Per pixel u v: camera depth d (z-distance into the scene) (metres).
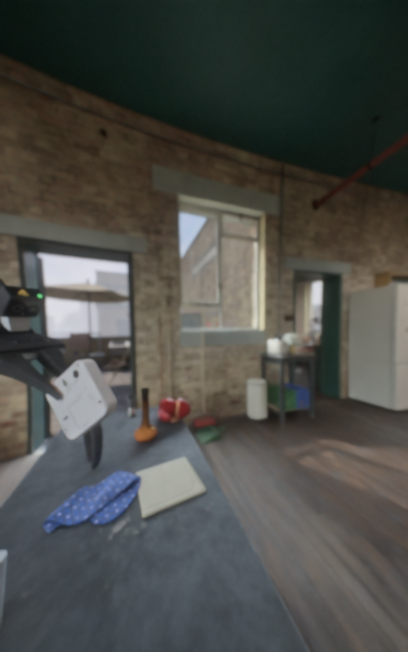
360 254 3.526
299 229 3.091
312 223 3.166
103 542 0.410
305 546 1.170
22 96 1.999
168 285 2.461
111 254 2.293
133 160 2.300
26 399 2.041
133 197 2.307
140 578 0.353
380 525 1.307
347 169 3.152
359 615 0.936
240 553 0.383
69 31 1.800
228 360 2.767
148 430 0.737
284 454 1.953
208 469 0.594
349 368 3.472
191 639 0.292
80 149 2.140
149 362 2.416
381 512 1.392
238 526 0.430
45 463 0.654
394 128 2.625
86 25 1.766
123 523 0.444
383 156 2.380
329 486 1.581
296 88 2.145
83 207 2.156
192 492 0.507
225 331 2.728
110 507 0.477
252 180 2.798
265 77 2.049
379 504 1.449
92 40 1.834
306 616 0.922
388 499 1.493
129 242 2.288
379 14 1.779
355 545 1.189
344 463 1.843
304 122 2.451
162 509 0.468
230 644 0.288
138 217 2.330
